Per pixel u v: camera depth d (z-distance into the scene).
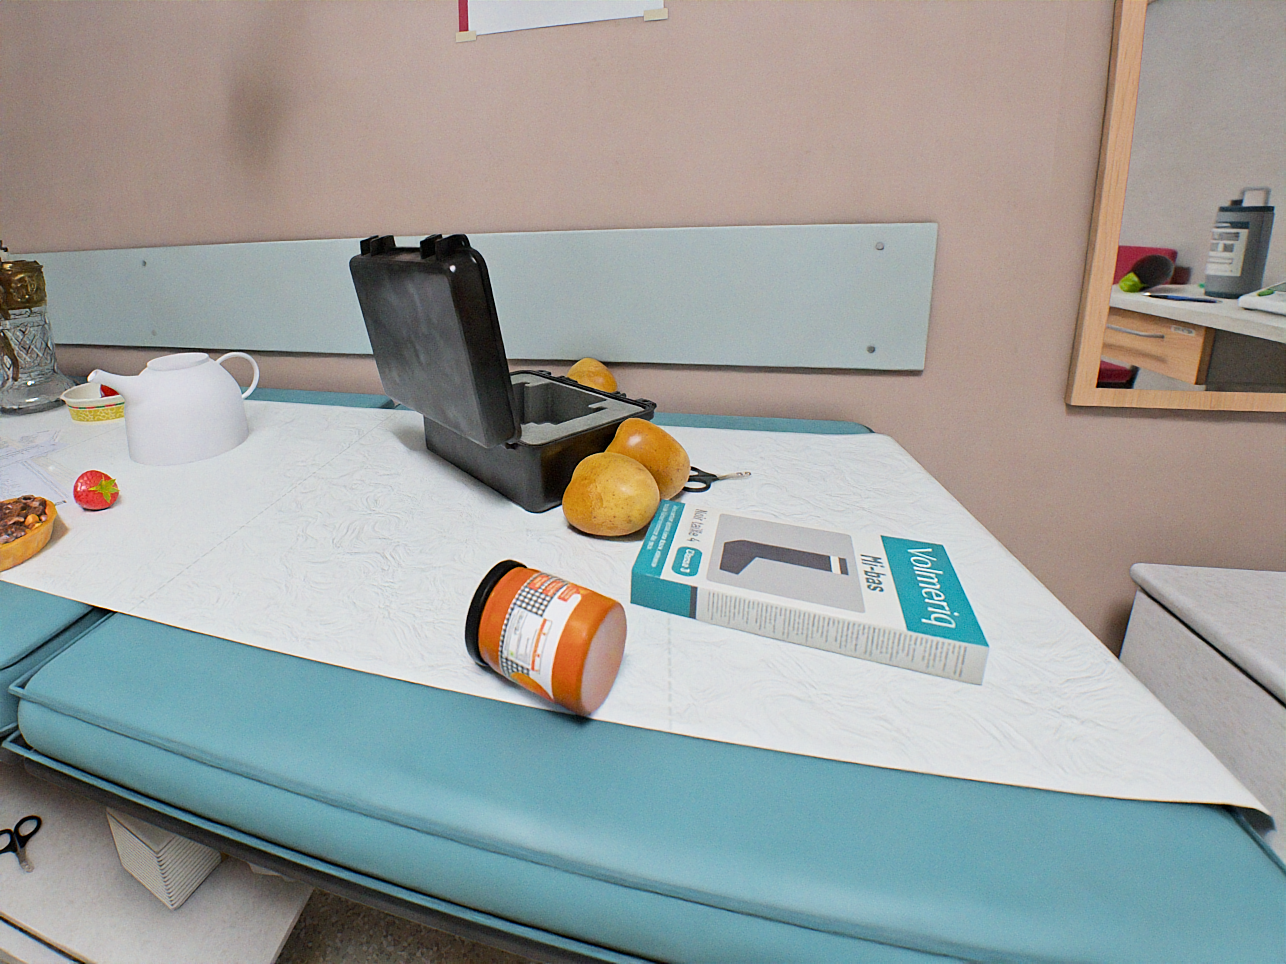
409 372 0.586
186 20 0.978
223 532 0.529
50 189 1.147
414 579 0.450
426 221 0.922
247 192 1.008
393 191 0.928
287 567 0.471
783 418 0.787
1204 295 0.632
